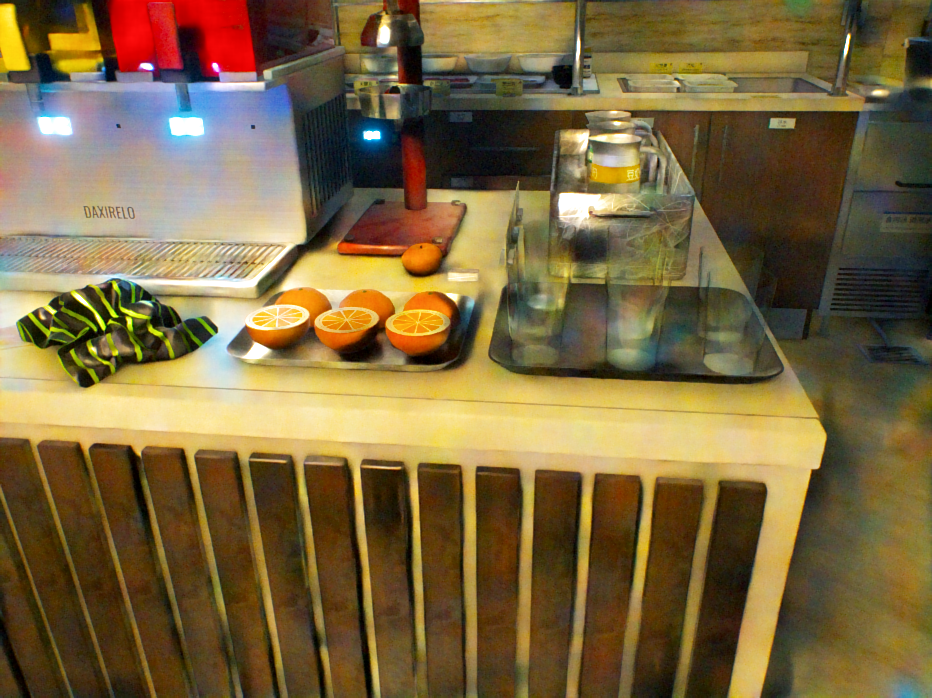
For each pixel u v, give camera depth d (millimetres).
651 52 3121
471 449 773
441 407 747
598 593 817
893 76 3064
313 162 1170
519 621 868
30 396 789
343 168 1335
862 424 2375
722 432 705
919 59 2619
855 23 2408
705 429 707
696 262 1105
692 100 2524
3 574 922
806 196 2632
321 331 821
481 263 1116
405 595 854
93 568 898
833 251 2763
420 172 1285
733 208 2682
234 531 844
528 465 773
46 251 1133
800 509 755
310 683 938
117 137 1120
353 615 878
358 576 863
